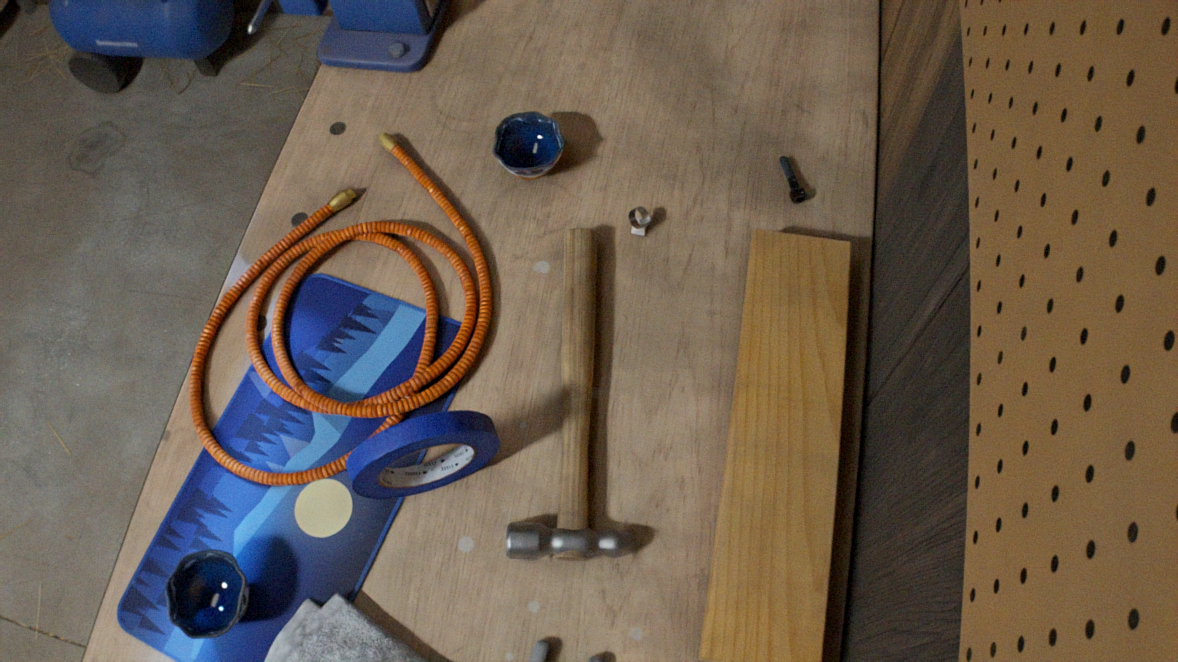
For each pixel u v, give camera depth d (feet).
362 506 2.300
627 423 2.370
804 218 2.625
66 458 5.508
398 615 2.175
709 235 2.617
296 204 2.764
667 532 2.231
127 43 6.300
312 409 2.403
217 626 2.113
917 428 1.810
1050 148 1.067
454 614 2.169
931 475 1.650
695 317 2.499
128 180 6.524
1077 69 0.999
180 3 6.057
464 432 2.025
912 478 1.781
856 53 2.911
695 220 2.643
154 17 6.074
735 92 2.859
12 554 5.224
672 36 2.987
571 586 2.185
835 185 2.672
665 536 2.227
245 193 6.377
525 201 2.711
